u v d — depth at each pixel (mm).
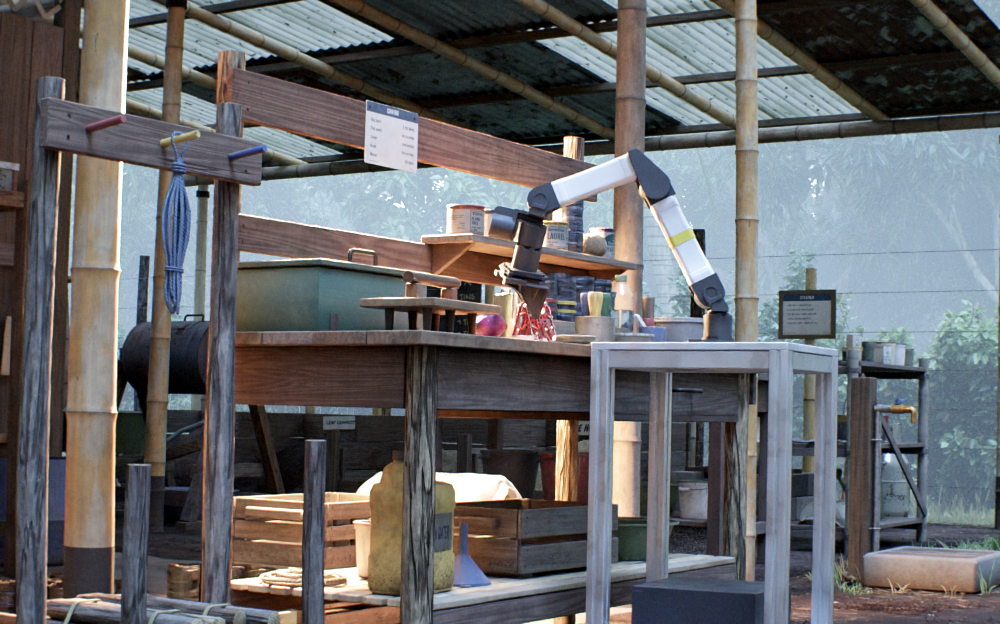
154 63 9748
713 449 6501
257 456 11326
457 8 8750
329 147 12081
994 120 9278
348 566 4472
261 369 3487
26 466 2887
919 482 8220
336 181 40583
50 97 2930
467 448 9861
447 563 3463
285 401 3446
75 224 3392
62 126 2909
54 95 2933
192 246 38015
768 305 12231
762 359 3367
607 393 3520
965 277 33697
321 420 11669
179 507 8415
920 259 33879
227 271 3320
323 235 3784
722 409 4389
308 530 3140
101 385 3365
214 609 2926
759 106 10139
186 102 11128
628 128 5346
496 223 3607
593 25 8746
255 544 4511
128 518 2746
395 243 4016
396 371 3295
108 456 3374
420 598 3223
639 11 5373
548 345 3585
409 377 3258
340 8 8883
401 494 3373
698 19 8421
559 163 4670
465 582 3590
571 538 4169
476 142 4318
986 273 33633
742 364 3386
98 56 3393
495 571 3799
